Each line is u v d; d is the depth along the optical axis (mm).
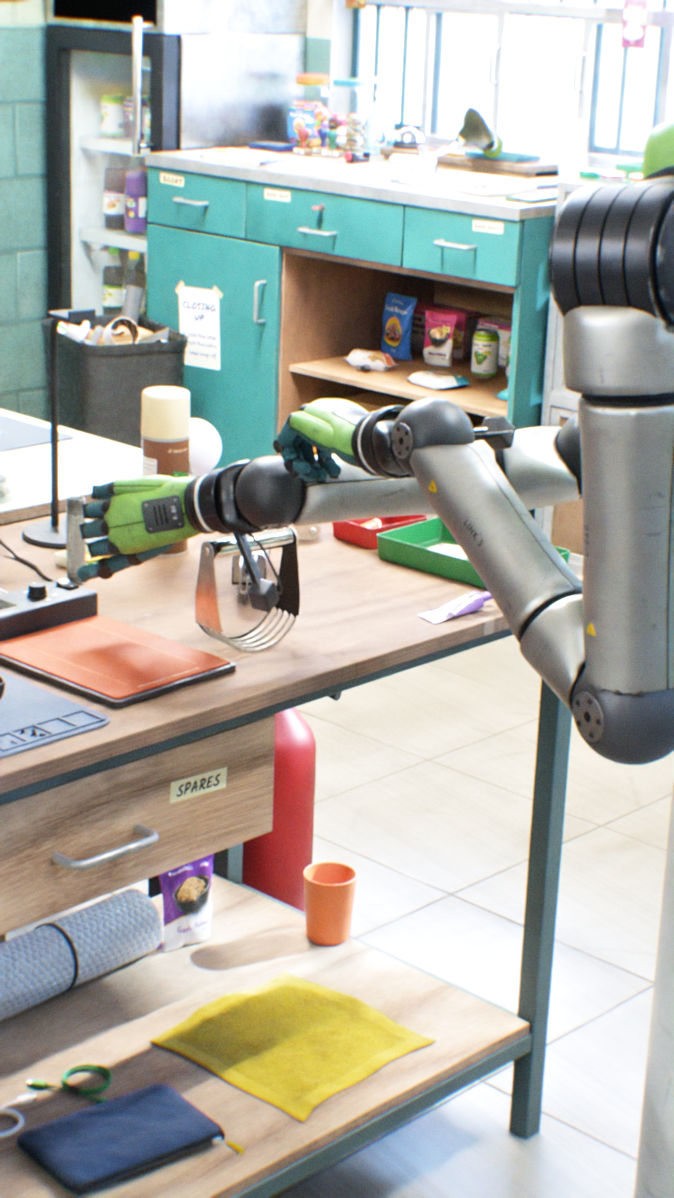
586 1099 2728
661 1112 1862
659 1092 1861
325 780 3731
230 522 2034
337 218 4825
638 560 1530
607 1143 2630
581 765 3844
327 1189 2511
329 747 3886
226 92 5419
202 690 2012
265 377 5105
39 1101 2362
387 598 2316
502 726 4022
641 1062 2824
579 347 1488
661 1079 1856
